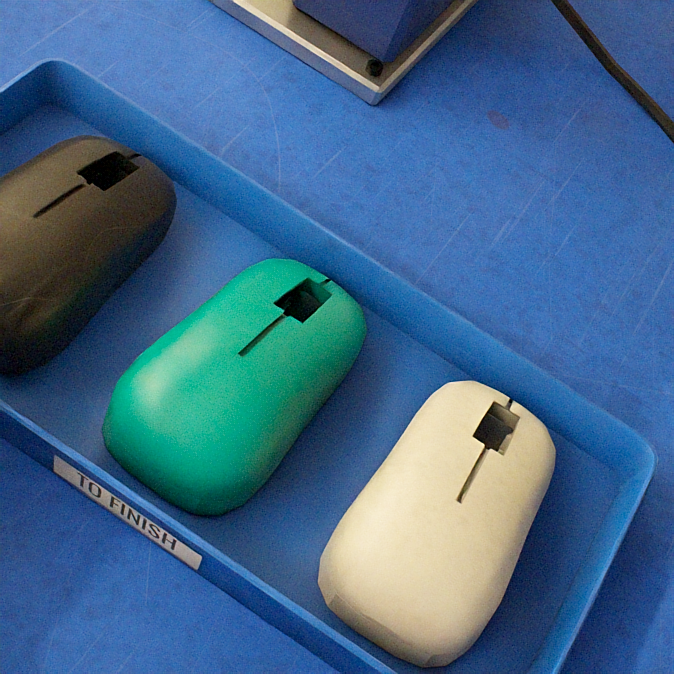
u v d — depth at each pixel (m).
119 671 0.414
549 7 0.726
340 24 0.623
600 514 0.510
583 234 0.616
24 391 0.461
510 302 0.572
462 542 0.436
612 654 0.476
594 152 0.658
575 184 0.637
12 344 0.450
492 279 0.578
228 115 0.589
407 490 0.445
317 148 0.594
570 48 0.708
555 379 0.518
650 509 0.525
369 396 0.510
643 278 0.610
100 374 0.476
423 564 0.430
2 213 0.461
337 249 0.530
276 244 0.541
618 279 0.604
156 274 0.513
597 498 0.514
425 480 0.449
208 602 0.438
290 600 0.421
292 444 0.479
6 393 0.459
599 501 0.514
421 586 0.429
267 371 0.456
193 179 0.543
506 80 0.672
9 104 0.527
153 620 0.428
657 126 0.689
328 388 0.484
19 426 0.433
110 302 0.498
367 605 0.432
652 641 0.485
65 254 0.461
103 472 0.428
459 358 0.531
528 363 0.519
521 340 0.560
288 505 0.467
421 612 0.428
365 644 0.443
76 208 0.477
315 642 0.429
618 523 0.489
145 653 0.420
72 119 0.551
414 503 0.441
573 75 0.693
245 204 0.538
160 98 0.582
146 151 0.546
